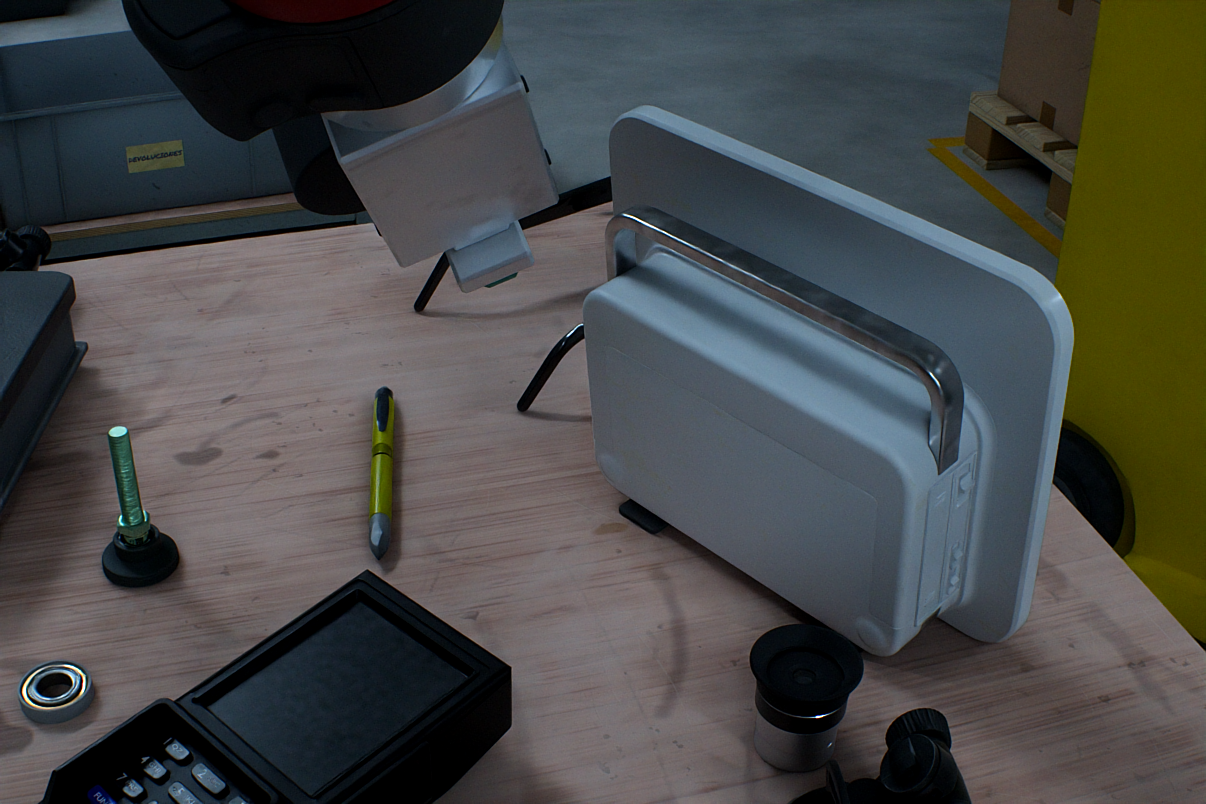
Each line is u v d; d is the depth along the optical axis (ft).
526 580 2.135
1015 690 1.960
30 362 2.276
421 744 1.673
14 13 12.546
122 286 2.851
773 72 11.655
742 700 1.938
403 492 2.306
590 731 1.883
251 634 2.015
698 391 1.995
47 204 8.212
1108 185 5.609
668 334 1.988
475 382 2.583
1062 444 6.104
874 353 1.900
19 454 2.279
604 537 2.226
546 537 2.222
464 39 1.372
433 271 2.765
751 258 1.919
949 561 1.926
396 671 1.780
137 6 1.290
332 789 1.623
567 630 2.047
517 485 2.331
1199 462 5.710
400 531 2.222
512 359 2.651
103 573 2.111
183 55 1.269
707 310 2.015
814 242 1.910
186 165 8.376
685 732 1.886
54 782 1.599
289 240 3.030
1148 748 1.866
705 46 12.135
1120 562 2.200
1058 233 9.339
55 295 2.421
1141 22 5.237
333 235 3.053
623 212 2.044
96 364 2.601
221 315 2.760
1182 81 5.194
